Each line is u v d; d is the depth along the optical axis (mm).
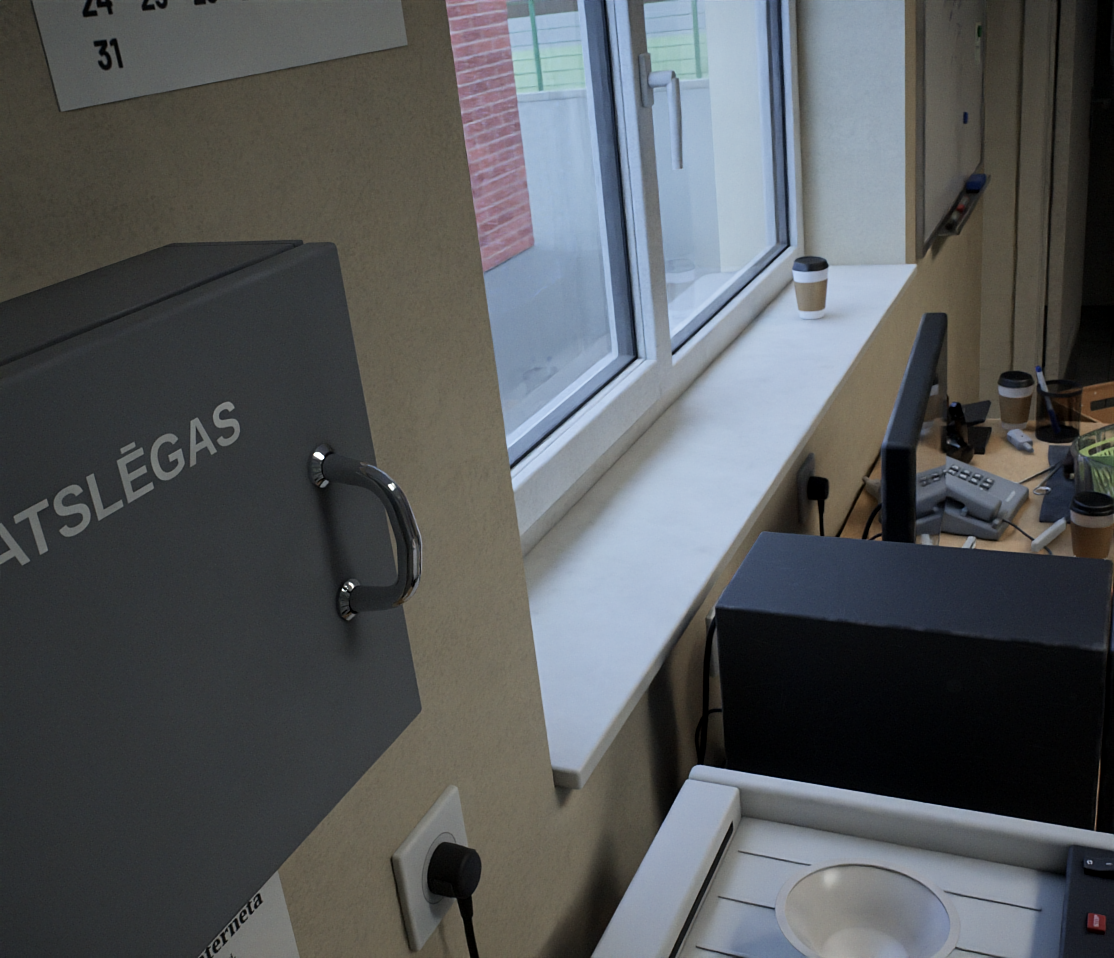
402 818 839
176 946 491
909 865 992
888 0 2353
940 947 850
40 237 530
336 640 579
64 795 432
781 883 991
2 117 509
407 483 817
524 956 1036
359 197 745
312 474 549
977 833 982
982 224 3763
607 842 1195
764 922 953
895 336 2488
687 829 1019
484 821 952
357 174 742
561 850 1093
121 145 569
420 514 834
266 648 531
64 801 432
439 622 868
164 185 596
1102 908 882
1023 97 3574
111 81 559
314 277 545
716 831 1013
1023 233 3723
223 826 512
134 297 490
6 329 463
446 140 834
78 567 431
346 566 582
